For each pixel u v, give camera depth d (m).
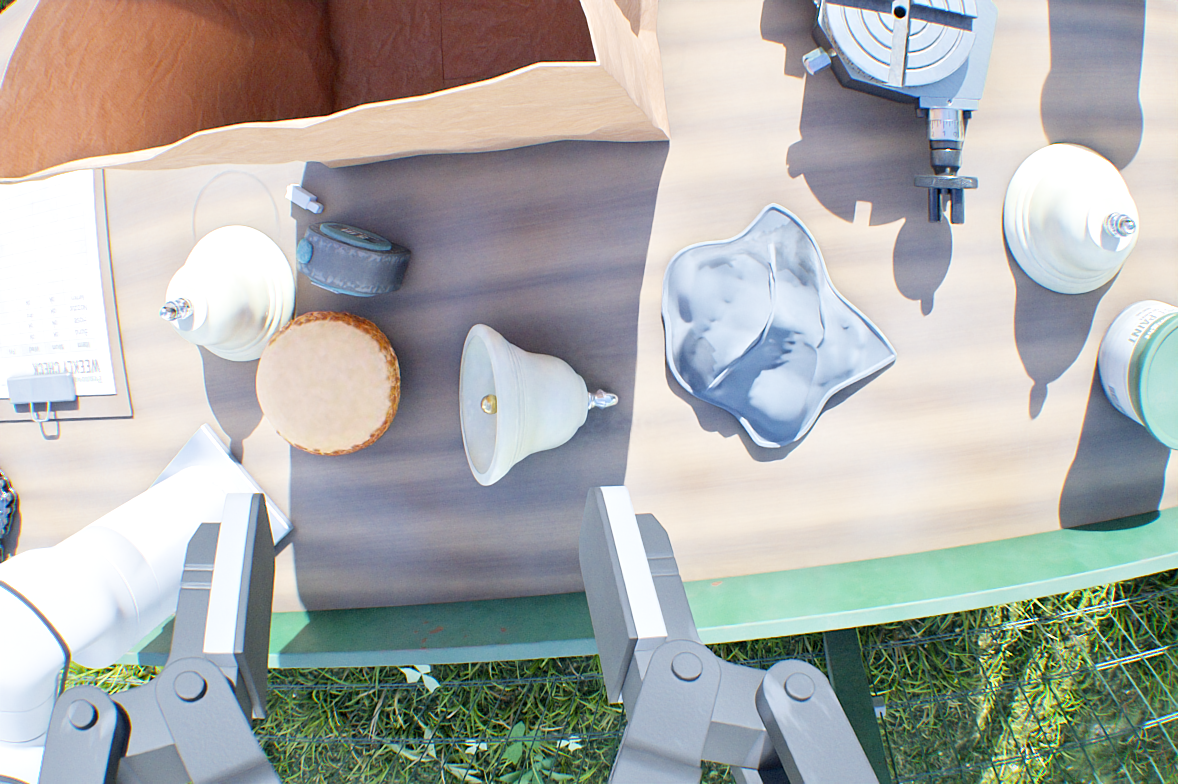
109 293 0.653
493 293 0.614
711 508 0.634
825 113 0.553
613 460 0.635
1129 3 0.494
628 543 0.153
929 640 1.504
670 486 0.634
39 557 0.470
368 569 0.686
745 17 0.543
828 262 0.579
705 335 0.575
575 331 0.614
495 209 0.599
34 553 0.472
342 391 0.584
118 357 0.667
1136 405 0.501
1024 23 0.515
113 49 0.326
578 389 0.579
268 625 0.149
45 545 0.738
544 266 0.605
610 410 0.625
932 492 0.610
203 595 0.133
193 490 0.629
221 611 0.127
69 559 0.483
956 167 0.509
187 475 0.649
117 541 0.526
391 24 0.569
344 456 0.663
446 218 0.605
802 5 0.536
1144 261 0.544
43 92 0.286
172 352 0.661
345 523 0.678
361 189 0.607
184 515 0.598
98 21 0.302
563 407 0.567
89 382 0.676
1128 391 0.518
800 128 0.558
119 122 0.349
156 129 0.379
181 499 0.610
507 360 0.540
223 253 0.599
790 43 0.544
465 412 0.621
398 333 0.631
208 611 0.126
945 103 0.495
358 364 0.581
